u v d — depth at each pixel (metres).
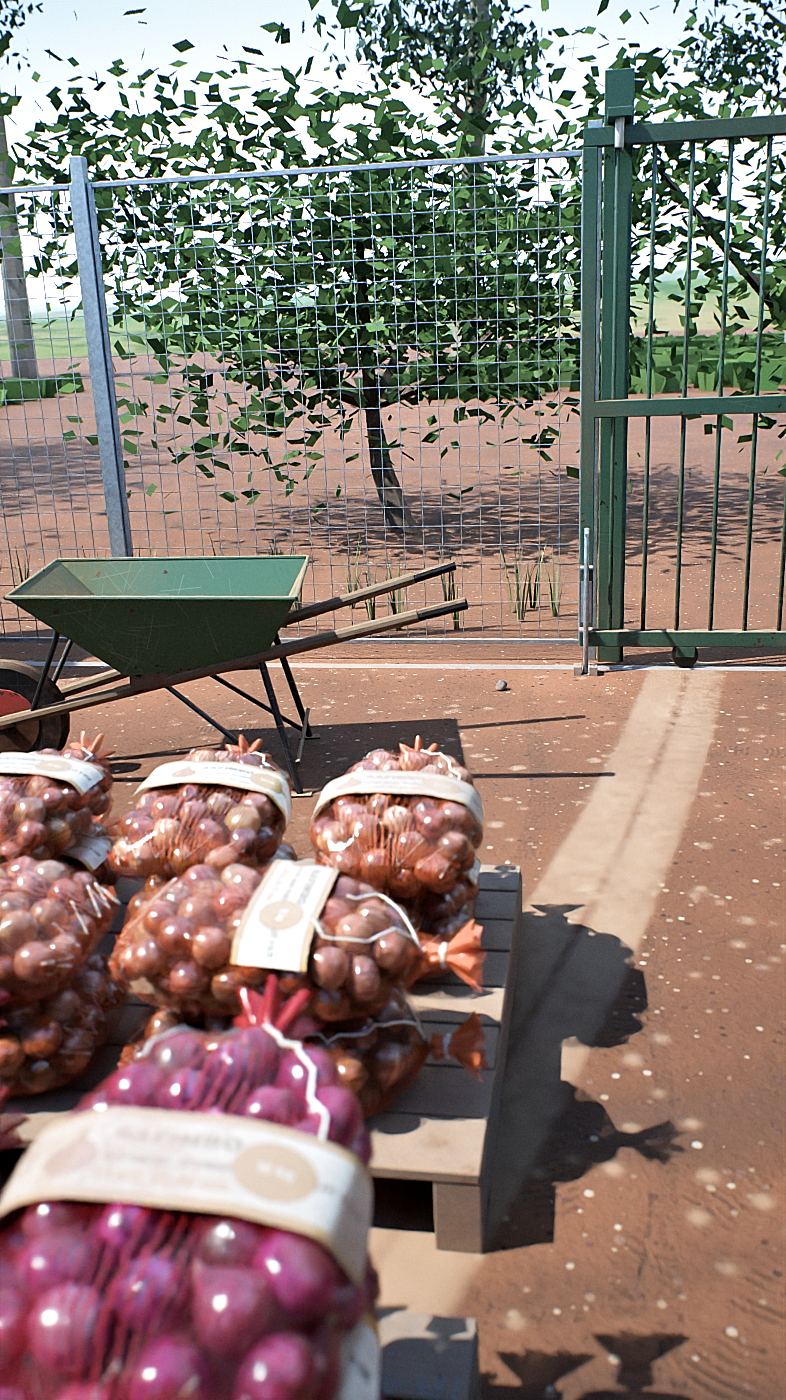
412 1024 1.818
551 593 5.345
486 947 2.266
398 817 2.065
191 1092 1.067
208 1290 0.844
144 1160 0.966
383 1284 1.663
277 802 2.233
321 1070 1.113
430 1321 1.424
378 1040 1.754
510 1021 2.265
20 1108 1.851
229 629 3.268
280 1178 0.952
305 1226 0.908
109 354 4.585
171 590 3.722
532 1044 2.199
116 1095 1.077
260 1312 0.839
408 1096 1.841
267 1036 1.163
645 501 4.306
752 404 4.126
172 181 4.345
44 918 1.812
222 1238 0.899
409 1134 1.753
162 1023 1.811
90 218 4.435
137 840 2.100
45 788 2.272
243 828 2.133
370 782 2.198
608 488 4.399
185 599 3.192
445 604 3.229
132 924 1.842
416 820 2.083
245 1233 0.906
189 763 2.334
